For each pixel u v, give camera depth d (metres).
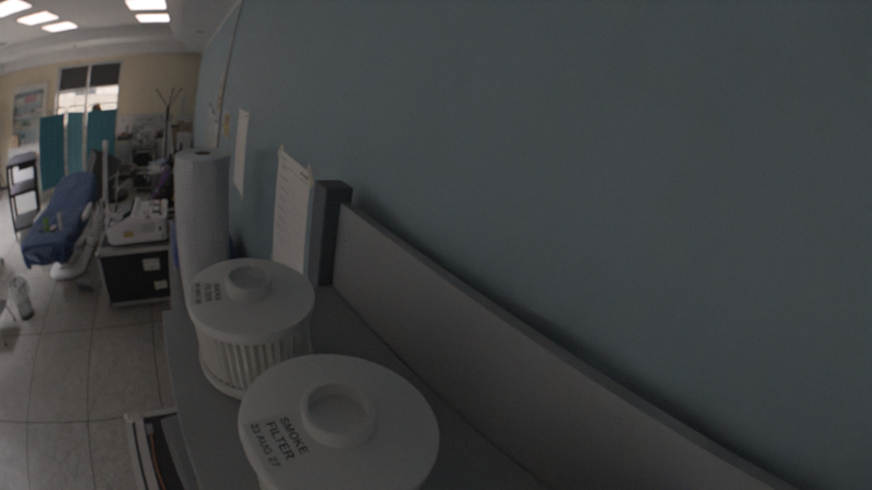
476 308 0.277
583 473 0.204
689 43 0.161
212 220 0.772
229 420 0.218
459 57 0.315
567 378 0.218
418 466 0.158
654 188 0.199
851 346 0.077
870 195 0.070
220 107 1.558
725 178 0.160
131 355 1.646
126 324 1.872
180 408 0.204
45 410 0.719
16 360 0.745
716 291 0.169
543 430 0.233
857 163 0.077
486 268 0.315
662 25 0.172
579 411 0.210
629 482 0.174
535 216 0.273
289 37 0.689
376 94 0.422
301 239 0.644
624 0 0.188
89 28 2.282
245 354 0.229
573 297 0.252
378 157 0.426
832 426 0.073
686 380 0.182
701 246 0.177
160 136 4.645
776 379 0.126
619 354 0.223
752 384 0.141
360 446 0.162
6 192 2.157
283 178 0.707
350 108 0.472
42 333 1.167
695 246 0.180
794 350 0.118
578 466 0.208
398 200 0.402
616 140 0.216
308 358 0.218
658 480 0.157
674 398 0.187
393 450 0.165
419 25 0.353
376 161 0.430
